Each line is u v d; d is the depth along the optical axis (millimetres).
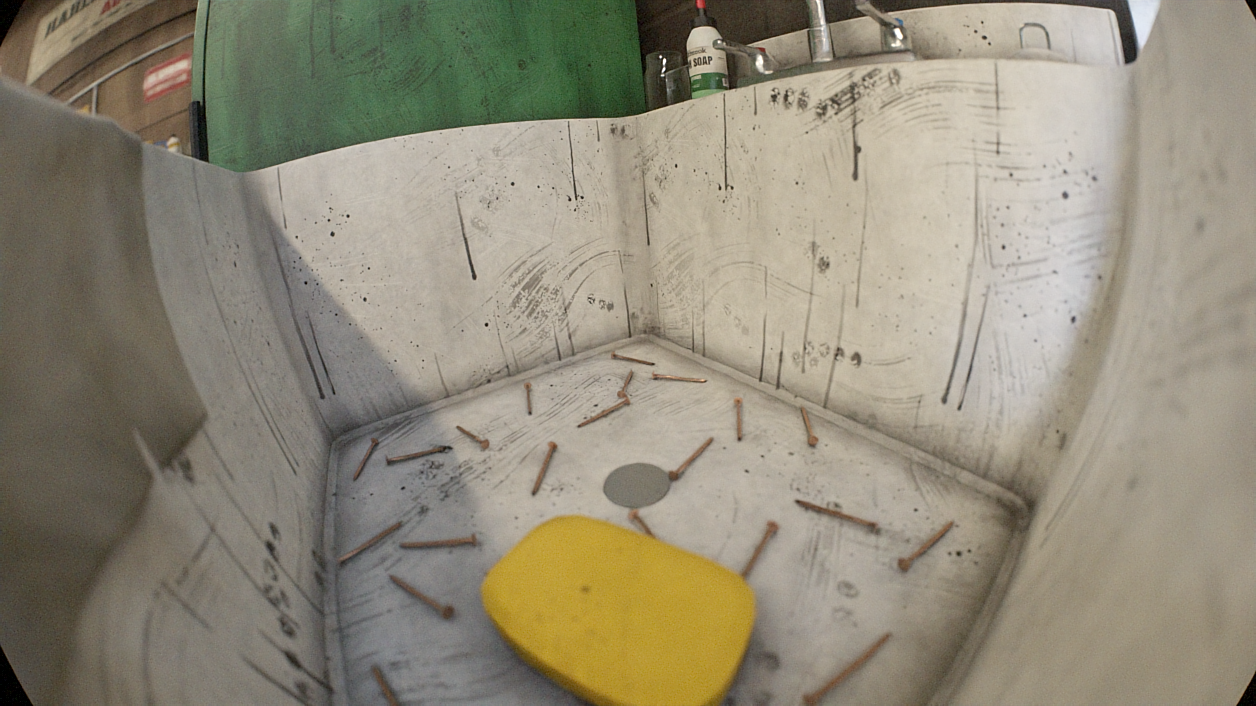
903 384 290
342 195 338
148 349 97
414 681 155
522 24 407
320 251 340
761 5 384
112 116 817
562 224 489
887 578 194
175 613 62
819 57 296
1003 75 155
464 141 396
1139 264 93
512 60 418
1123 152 103
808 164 311
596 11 450
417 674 160
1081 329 160
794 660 161
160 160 113
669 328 549
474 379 473
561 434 383
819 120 288
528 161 443
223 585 101
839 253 313
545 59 440
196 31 182
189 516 99
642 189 516
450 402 458
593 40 464
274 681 95
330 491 304
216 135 250
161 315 115
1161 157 57
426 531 268
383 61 336
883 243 277
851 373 332
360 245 363
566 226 492
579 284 523
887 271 280
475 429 401
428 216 397
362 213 356
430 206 396
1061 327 173
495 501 300
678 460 332
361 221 357
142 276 99
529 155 442
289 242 317
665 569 184
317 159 312
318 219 330
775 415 377
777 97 312
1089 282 149
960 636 142
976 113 183
